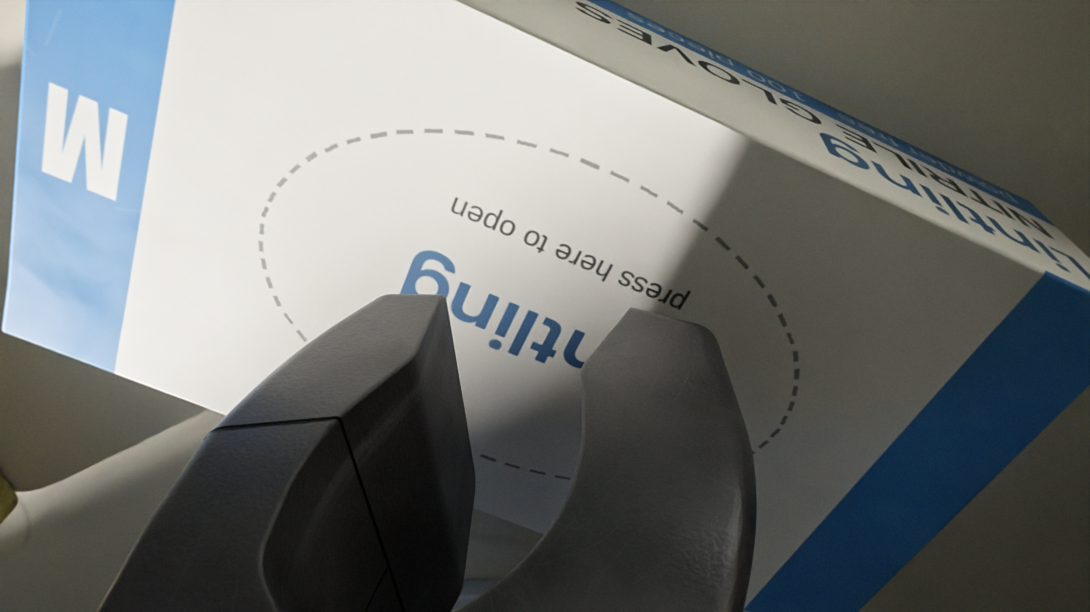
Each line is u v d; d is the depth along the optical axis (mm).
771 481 201
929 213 163
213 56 158
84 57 160
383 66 156
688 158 160
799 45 209
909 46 207
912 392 183
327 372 128
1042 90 209
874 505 202
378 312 147
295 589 108
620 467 107
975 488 196
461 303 182
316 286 183
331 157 166
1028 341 174
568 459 203
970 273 167
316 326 189
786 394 187
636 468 107
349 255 178
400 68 155
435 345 148
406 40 153
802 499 203
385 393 127
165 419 297
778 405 189
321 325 189
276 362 196
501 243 173
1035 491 278
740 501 103
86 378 291
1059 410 182
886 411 187
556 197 166
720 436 114
